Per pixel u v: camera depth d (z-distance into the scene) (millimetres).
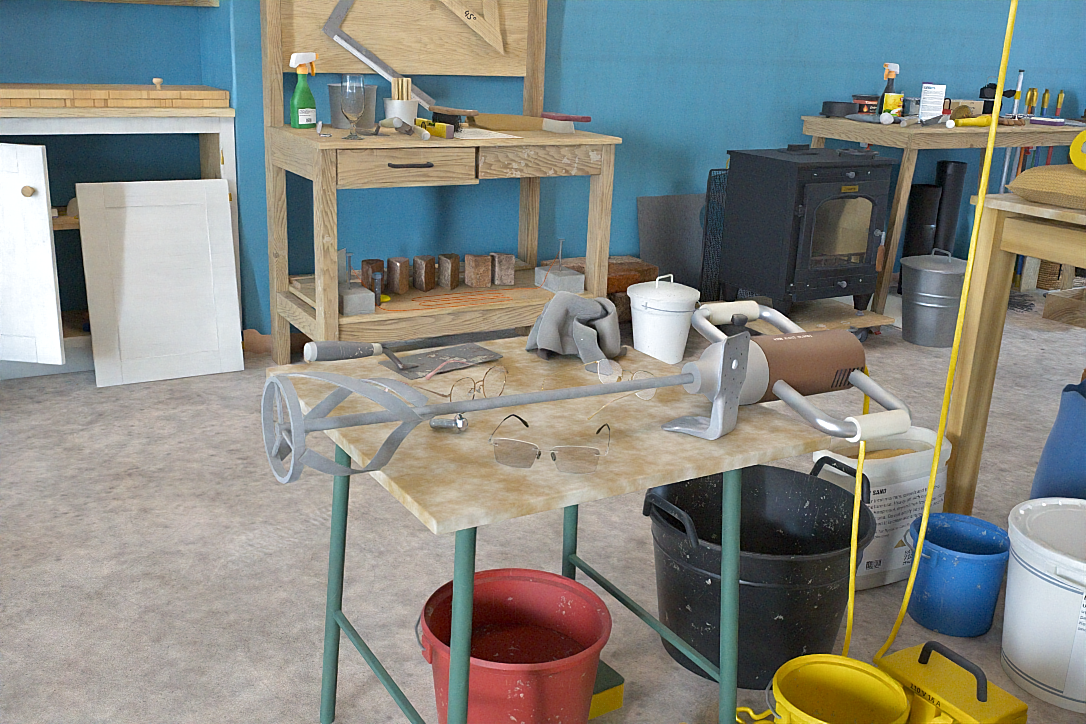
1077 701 1864
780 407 3365
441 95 3719
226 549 2320
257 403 3210
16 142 3461
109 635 1981
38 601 2085
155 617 2047
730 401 1378
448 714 1317
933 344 4102
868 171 3850
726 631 1521
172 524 2424
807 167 3704
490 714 1544
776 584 1796
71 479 2636
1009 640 1956
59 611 2054
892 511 2212
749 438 1403
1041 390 3642
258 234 3532
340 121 3326
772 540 2156
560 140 3313
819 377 1542
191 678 1863
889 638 1986
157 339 3360
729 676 1540
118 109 3193
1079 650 1832
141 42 3565
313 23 3371
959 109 4324
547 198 4045
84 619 2030
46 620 2022
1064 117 5431
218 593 2142
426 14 3547
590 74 3991
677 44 4147
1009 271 2308
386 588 2187
